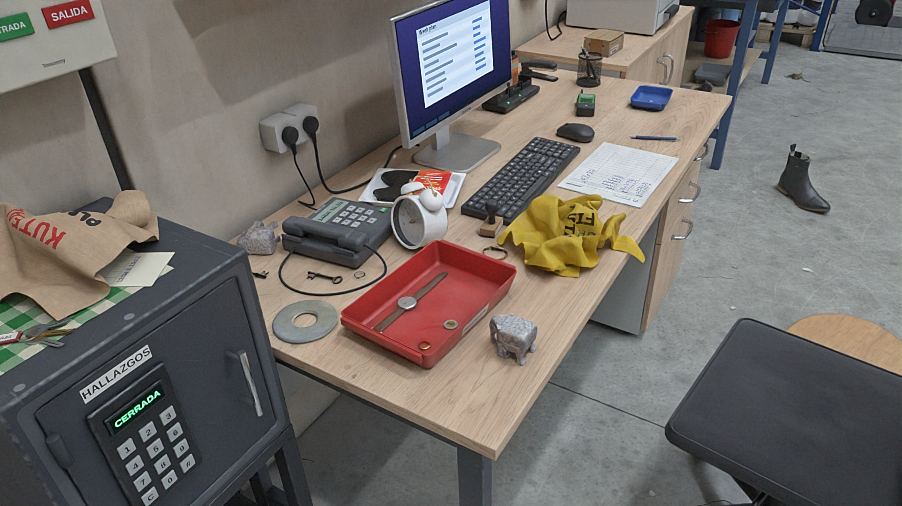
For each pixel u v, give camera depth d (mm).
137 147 1182
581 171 1631
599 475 1745
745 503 1540
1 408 724
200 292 925
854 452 1226
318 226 1316
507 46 1753
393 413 1067
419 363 1025
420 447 1840
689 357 2112
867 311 2278
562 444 1834
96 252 876
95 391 822
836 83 4159
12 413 734
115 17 1082
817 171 3163
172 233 1026
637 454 1798
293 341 1122
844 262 2526
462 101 1629
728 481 1718
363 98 1710
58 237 869
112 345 823
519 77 2111
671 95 2059
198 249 984
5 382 757
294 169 1556
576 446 1827
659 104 1923
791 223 2774
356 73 1658
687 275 2485
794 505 1176
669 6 2549
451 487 1727
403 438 1869
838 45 4658
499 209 1459
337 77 1599
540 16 2517
